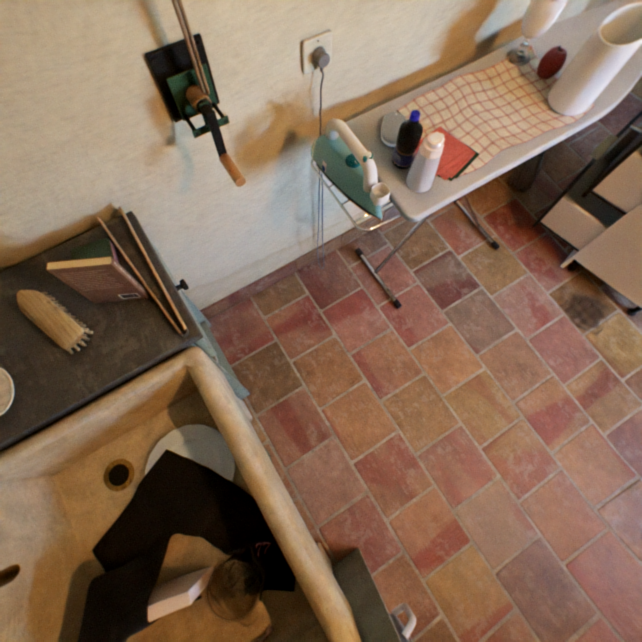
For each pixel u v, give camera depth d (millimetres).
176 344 903
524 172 2014
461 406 1738
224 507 968
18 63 694
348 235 1925
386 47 1077
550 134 1125
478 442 1689
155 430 1037
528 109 1152
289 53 929
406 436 1692
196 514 948
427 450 1675
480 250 2000
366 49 1045
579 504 1616
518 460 1669
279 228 1545
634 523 1602
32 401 855
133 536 948
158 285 951
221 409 871
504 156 1095
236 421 870
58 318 867
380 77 1162
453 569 1530
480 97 1165
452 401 1745
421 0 1018
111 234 984
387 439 1687
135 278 955
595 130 2275
